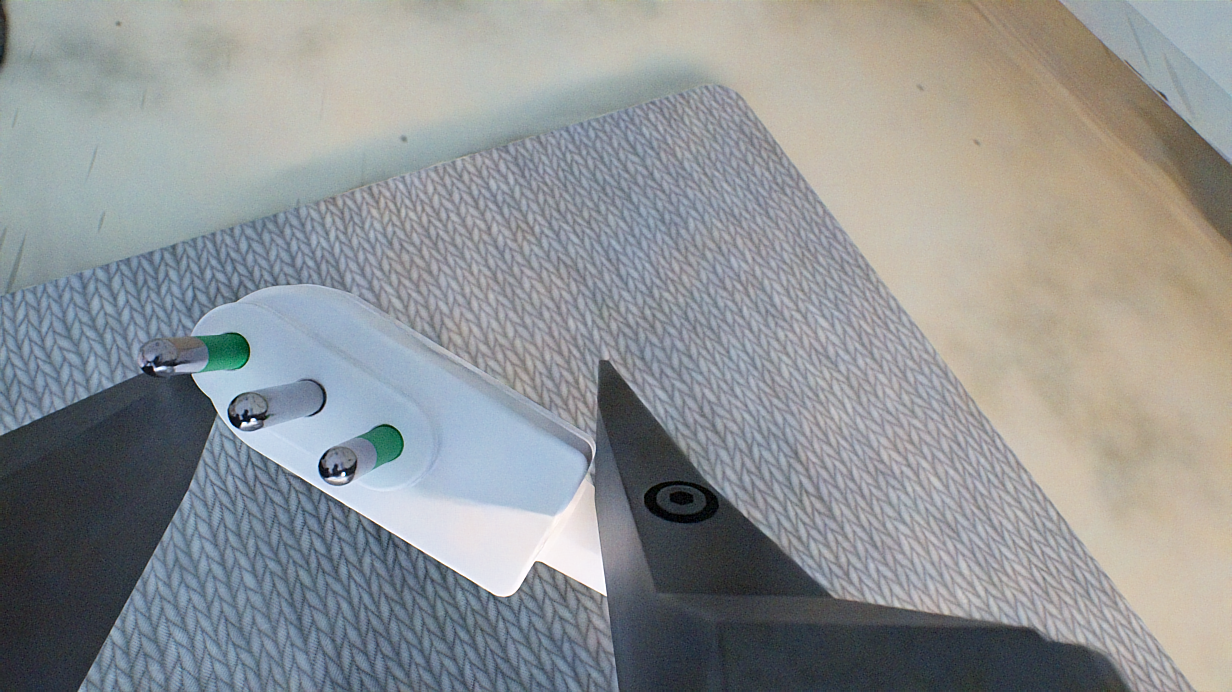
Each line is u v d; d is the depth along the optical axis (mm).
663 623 71
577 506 122
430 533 119
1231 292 281
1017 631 53
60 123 248
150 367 96
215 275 224
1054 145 305
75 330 211
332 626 185
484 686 183
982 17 337
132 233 233
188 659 177
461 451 119
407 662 183
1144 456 243
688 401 225
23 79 255
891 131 297
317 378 115
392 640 185
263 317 115
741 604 64
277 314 116
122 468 105
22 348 207
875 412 232
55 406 200
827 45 315
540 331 230
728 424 223
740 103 285
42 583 94
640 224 253
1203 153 314
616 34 302
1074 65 330
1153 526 232
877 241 270
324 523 196
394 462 115
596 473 116
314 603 186
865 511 216
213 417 126
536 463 118
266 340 115
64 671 99
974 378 248
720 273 248
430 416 116
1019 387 249
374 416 114
